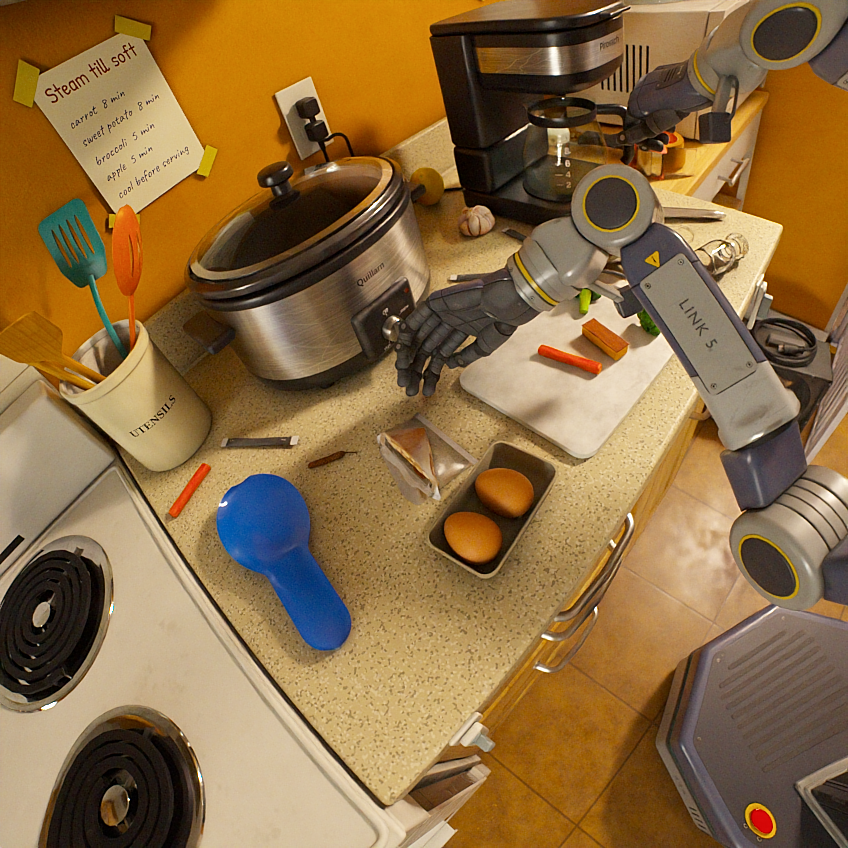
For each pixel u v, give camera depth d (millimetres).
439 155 859
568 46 459
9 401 520
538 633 367
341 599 421
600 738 982
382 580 423
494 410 509
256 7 513
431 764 333
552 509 425
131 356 467
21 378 522
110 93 449
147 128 503
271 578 431
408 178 834
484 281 402
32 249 474
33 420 502
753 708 741
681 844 795
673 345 321
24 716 407
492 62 528
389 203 491
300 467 526
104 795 334
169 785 333
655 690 1013
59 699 410
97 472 599
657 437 440
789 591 288
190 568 496
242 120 591
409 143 795
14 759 380
